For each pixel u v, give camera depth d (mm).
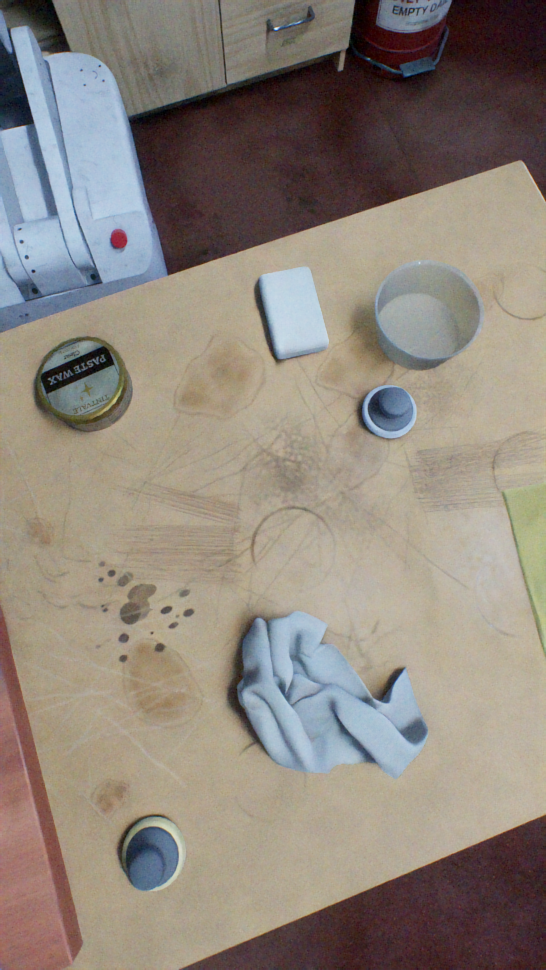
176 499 623
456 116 1711
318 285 684
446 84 1740
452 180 1656
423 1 1520
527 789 550
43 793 498
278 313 649
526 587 595
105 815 548
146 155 1689
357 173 1665
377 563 604
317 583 600
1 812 476
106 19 1350
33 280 1253
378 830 542
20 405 651
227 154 1687
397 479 626
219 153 1688
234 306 678
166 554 608
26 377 659
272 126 1709
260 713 508
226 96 1738
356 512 617
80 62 1300
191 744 563
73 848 541
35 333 673
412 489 623
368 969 1188
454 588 597
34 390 655
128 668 581
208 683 576
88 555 609
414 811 546
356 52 1707
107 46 1411
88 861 538
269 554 607
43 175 1297
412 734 543
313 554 607
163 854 519
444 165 1669
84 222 1197
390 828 543
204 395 651
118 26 1375
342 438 637
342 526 614
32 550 611
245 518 617
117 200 1208
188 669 580
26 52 1157
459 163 1670
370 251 695
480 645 583
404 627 588
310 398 649
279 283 658
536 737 561
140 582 602
